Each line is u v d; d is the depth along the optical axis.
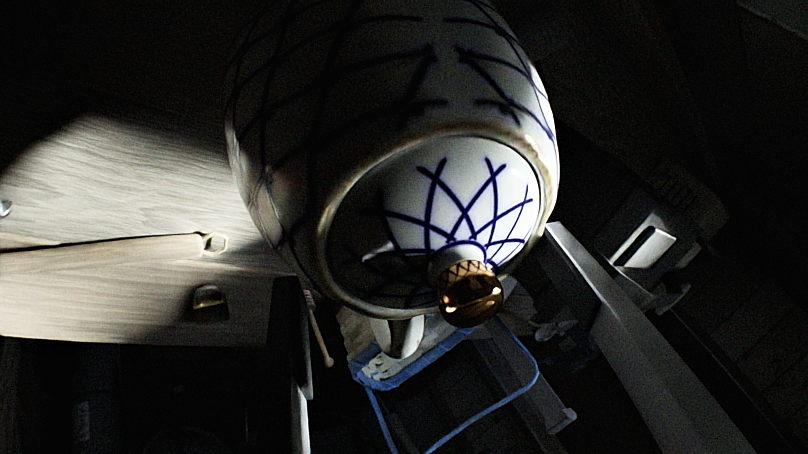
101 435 1.163
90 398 1.236
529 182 0.096
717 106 0.672
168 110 0.292
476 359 2.536
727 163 0.876
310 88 0.088
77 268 0.308
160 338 0.455
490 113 0.084
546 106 0.107
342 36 0.088
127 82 0.262
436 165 0.084
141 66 0.260
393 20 0.088
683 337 1.868
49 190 0.281
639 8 0.321
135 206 0.331
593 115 0.540
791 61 0.347
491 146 0.088
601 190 0.386
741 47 0.420
